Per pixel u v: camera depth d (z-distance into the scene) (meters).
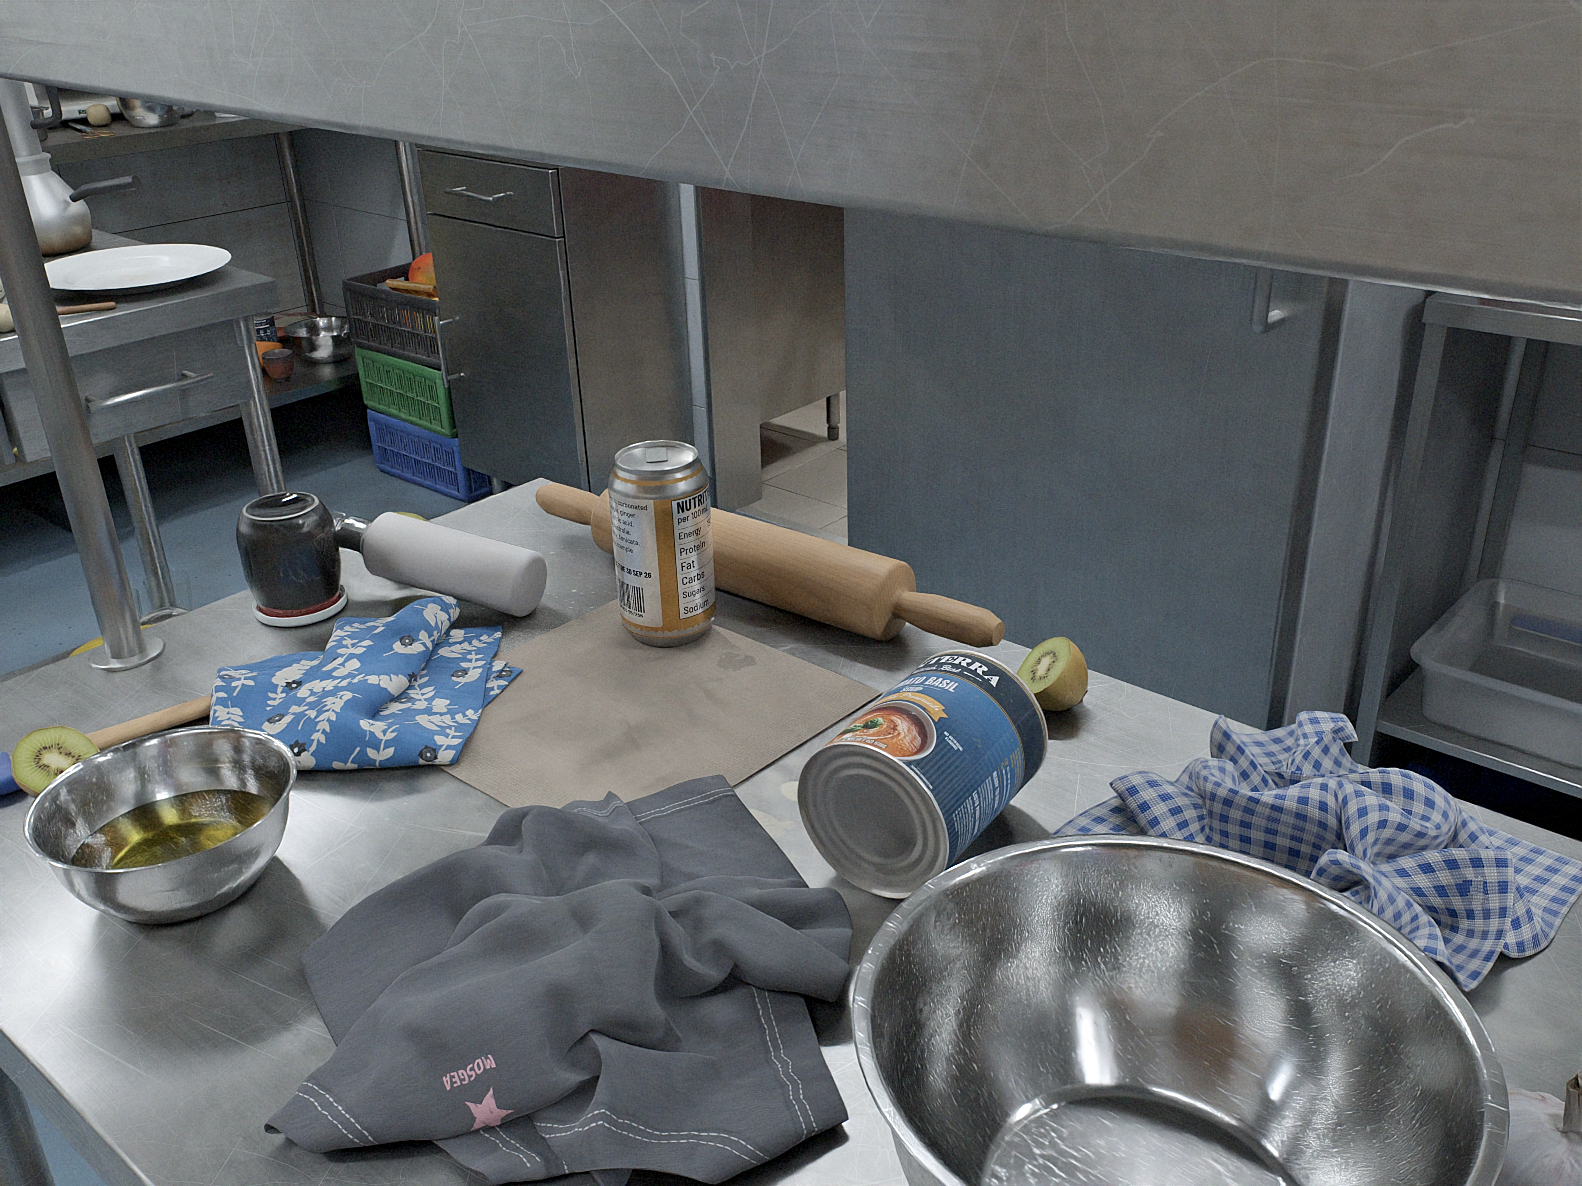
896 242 1.871
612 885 0.647
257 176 4.049
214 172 3.955
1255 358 1.599
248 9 0.249
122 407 1.870
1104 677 0.925
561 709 0.907
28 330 0.881
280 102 0.252
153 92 0.281
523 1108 0.590
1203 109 0.143
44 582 3.228
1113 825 0.779
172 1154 0.600
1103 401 1.748
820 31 0.170
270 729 0.863
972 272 1.809
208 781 0.803
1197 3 0.140
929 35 0.161
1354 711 2.022
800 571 0.980
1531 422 2.118
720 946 0.656
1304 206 0.140
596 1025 0.604
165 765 0.796
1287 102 0.137
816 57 0.172
